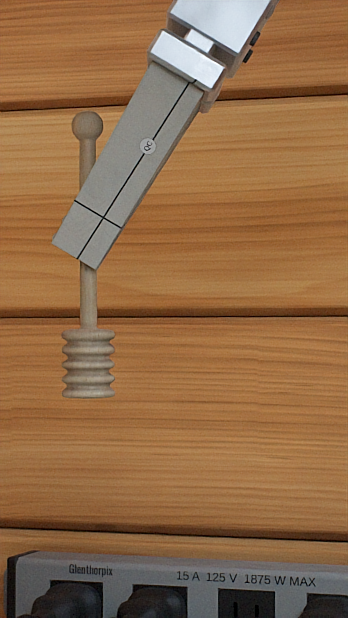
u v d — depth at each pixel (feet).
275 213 3.130
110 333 2.024
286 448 3.094
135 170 1.985
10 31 3.337
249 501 3.111
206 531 3.145
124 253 3.226
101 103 3.276
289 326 3.107
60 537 3.237
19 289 3.294
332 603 2.887
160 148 1.976
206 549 3.133
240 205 3.154
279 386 3.106
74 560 3.102
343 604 2.881
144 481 3.182
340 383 3.068
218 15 1.961
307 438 3.082
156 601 2.961
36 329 3.276
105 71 3.263
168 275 3.193
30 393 3.272
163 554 3.160
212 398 3.148
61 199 3.277
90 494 3.217
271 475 3.100
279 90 3.149
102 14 3.273
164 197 3.206
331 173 3.099
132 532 3.218
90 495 3.217
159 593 2.994
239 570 2.990
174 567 3.030
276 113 3.142
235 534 3.130
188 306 3.176
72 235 2.009
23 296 3.291
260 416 3.114
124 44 3.253
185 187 3.193
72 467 3.233
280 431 3.100
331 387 3.073
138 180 1.987
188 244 3.183
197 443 3.152
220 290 3.156
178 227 3.192
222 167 3.171
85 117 2.037
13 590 3.126
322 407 3.076
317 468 3.072
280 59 3.146
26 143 3.310
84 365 2.005
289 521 3.084
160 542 3.168
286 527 3.085
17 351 3.287
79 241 2.010
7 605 3.129
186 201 3.190
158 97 1.963
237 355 3.136
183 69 1.939
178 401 3.170
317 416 3.078
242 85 3.168
